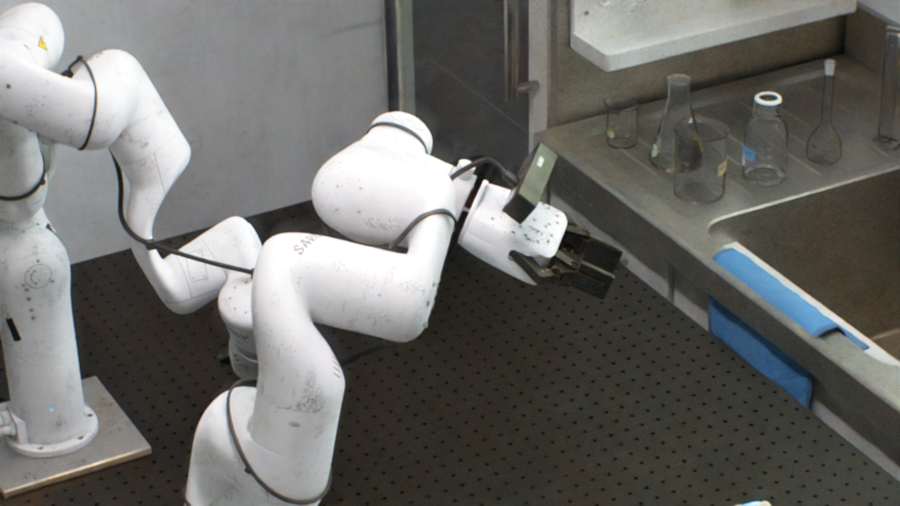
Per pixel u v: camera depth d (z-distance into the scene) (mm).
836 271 3477
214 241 2676
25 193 2679
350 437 2905
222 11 3990
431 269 2125
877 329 3579
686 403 2960
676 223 3296
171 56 3982
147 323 3168
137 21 3915
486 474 2826
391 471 2836
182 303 2672
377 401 2979
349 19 4129
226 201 4184
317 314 2122
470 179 2367
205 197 4157
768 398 2967
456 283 3251
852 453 2851
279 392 2096
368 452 2874
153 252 2643
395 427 2924
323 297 2107
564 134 3563
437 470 2836
